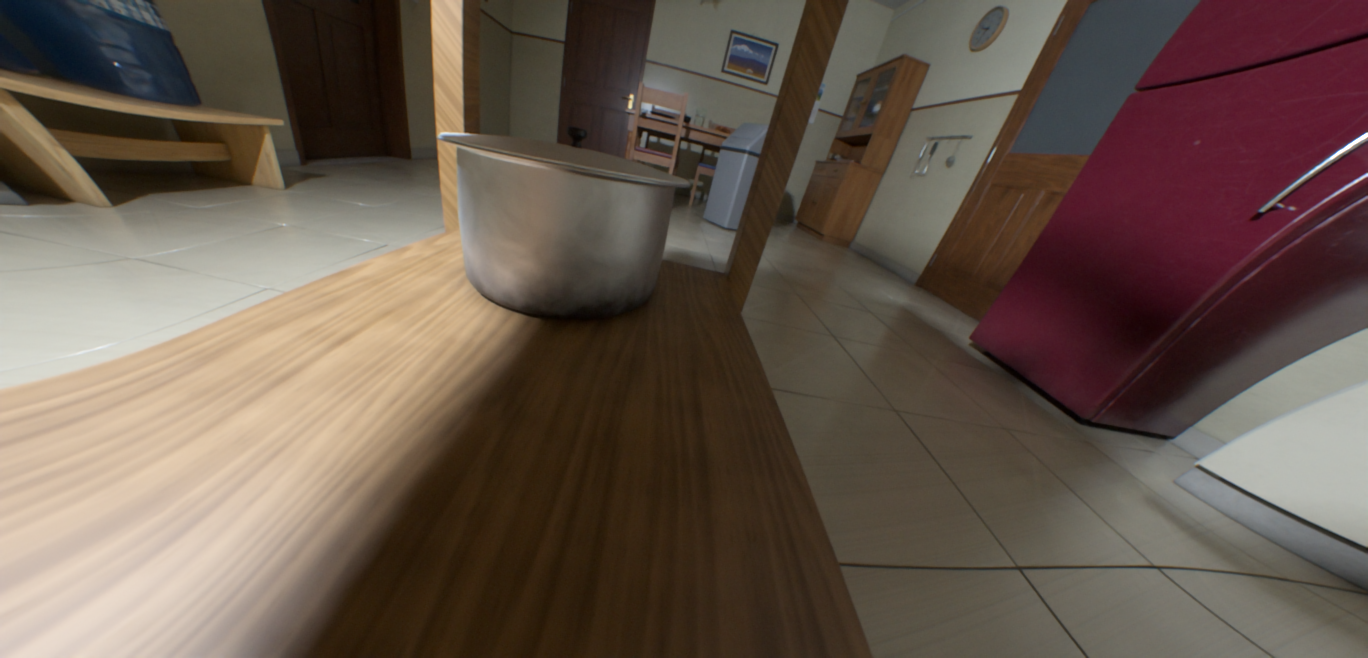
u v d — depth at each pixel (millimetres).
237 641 97
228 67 1251
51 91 679
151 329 462
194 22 1120
